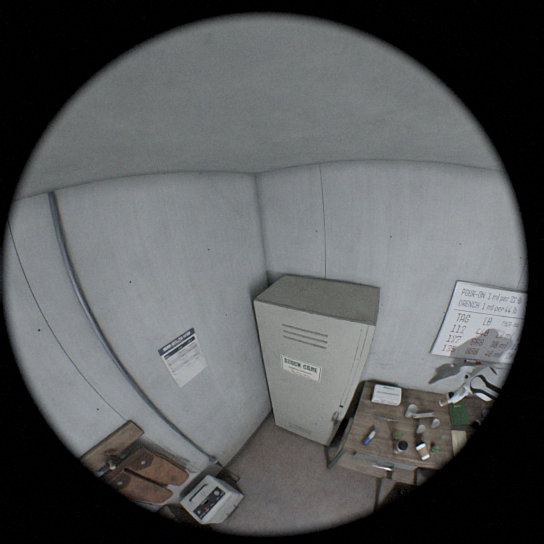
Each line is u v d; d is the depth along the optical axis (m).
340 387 0.878
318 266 1.101
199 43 0.089
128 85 0.115
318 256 1.077
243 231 1.082
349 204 0.863
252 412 1.433
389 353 1.008
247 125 0.344
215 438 1.027
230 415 1.160
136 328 0.604
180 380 0.788
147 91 0.142
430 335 0.805
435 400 0.791
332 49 0.105
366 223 0.850
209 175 0.809
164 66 0.108
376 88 0.169
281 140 0.477
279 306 0.900
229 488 0.811
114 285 0.523
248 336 1.249
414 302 0.824
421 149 0.412
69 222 0.359
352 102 0.229
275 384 1.213
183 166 0.598
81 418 0.355
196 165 0.631
